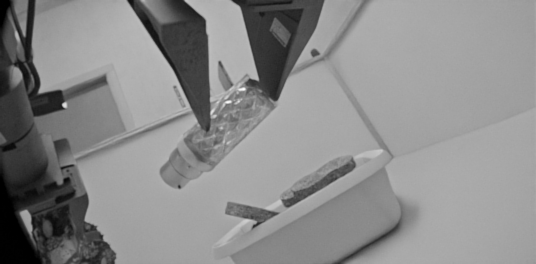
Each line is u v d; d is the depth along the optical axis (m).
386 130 1.158
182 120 1.030
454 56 0.753
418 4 0.785
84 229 0.298
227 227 0.927
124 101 1.358
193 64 0.127
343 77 1.270
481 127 0.763
